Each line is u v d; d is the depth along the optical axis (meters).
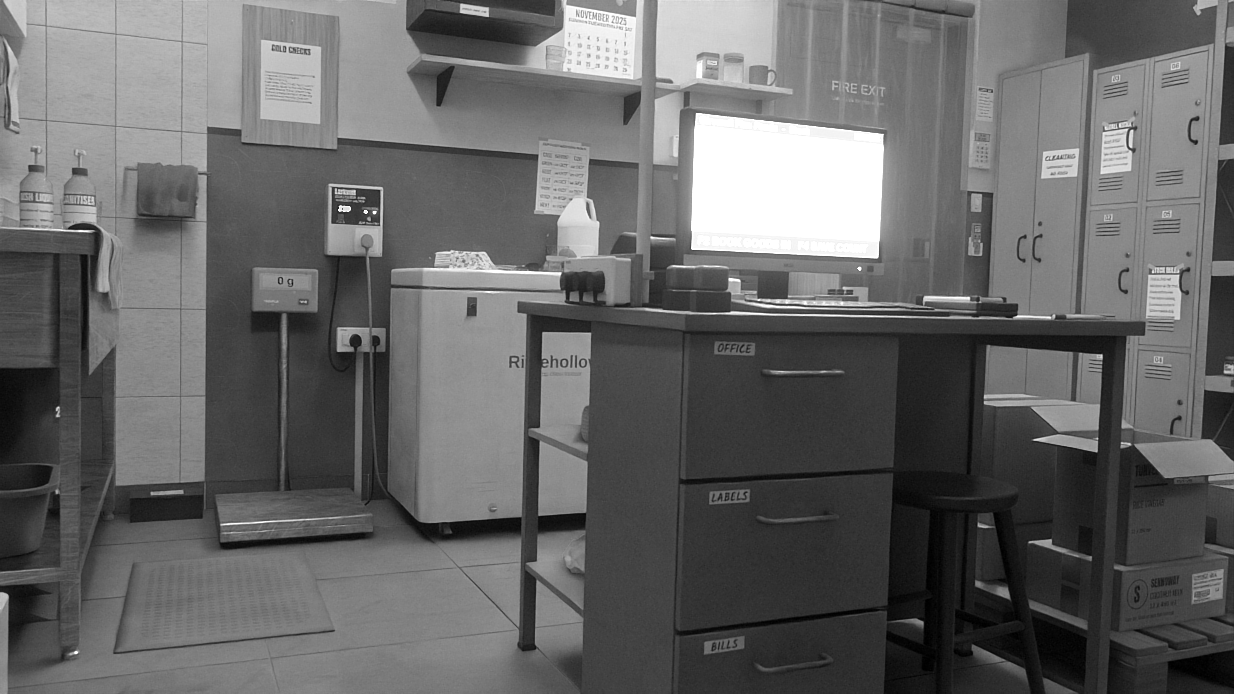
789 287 4.165
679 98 4.178
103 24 3.318
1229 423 3.993
